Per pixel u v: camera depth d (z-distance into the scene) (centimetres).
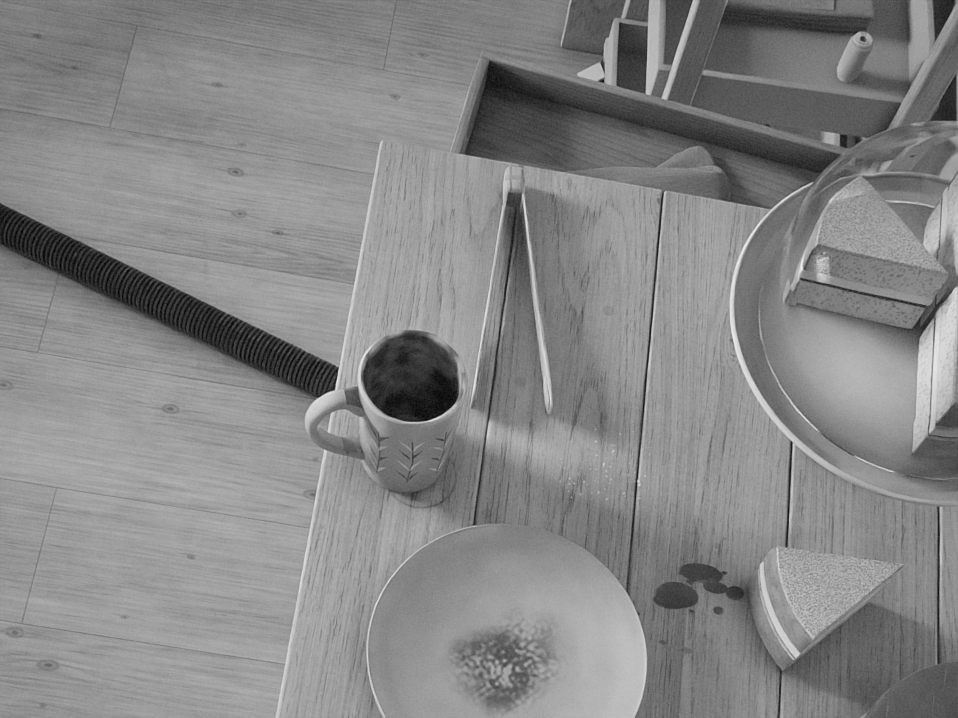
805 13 165.5
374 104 207.7
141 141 200.9
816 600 96.7
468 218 112.8
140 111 202.7
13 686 171.3
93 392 186.3
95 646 174.2
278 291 194.8
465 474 104.8
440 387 100.1
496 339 109.2
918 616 104.8
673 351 110.5
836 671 102.5
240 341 186.3
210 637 176.2
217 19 209.9
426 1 215.5
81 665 173.1
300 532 182.5
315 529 101.9
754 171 153.2
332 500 102.8
